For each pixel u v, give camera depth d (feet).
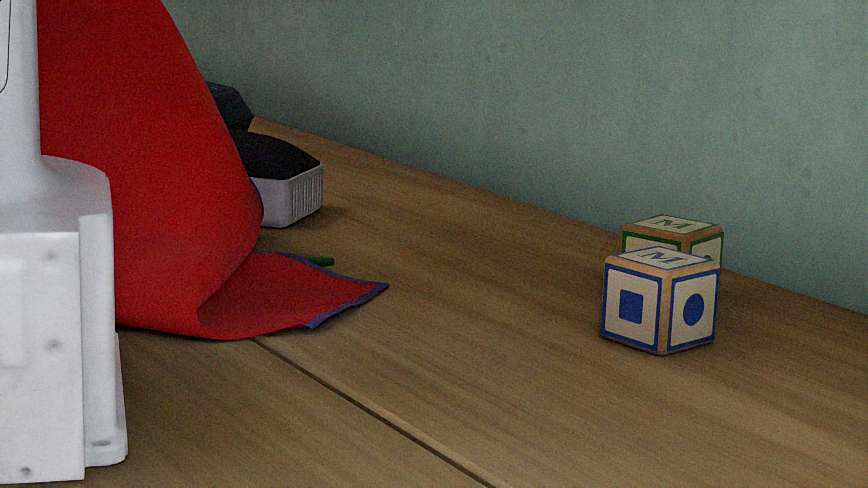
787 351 1.888
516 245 2.412
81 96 2.077
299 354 1.807
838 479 1.470
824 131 2.154
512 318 1.993
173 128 2.006
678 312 1.841
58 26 2.083
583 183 2.654
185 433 1.542
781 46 2.210
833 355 1.878
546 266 2.281
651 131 2.482
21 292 1.350
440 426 1.579
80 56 2.076
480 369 1.774
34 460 1.393
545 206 2.759
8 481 1.392
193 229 1.955
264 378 1.723
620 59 2.532
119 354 1.741
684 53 2.394
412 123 3.138
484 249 2.377
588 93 2.617
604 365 1.805
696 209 2.405
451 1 2.964
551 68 2.702
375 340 1.874
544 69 2.721
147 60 2.033
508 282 2.179
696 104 2.381
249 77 3.805
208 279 1.893
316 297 2.046
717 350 1.882
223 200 1.987
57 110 2.096
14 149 1.497
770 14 2.223
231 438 1.532
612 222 2.594
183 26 4.142
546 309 2.043
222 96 3.059
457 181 2.935
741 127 2.299
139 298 1.866
